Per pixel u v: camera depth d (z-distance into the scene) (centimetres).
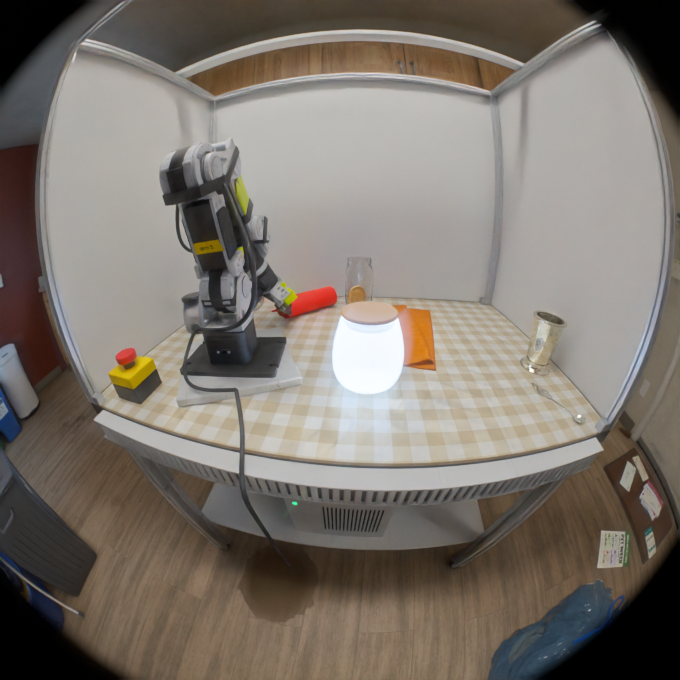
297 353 49.4
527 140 38.7
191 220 30.4
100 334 35.6
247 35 77.9
